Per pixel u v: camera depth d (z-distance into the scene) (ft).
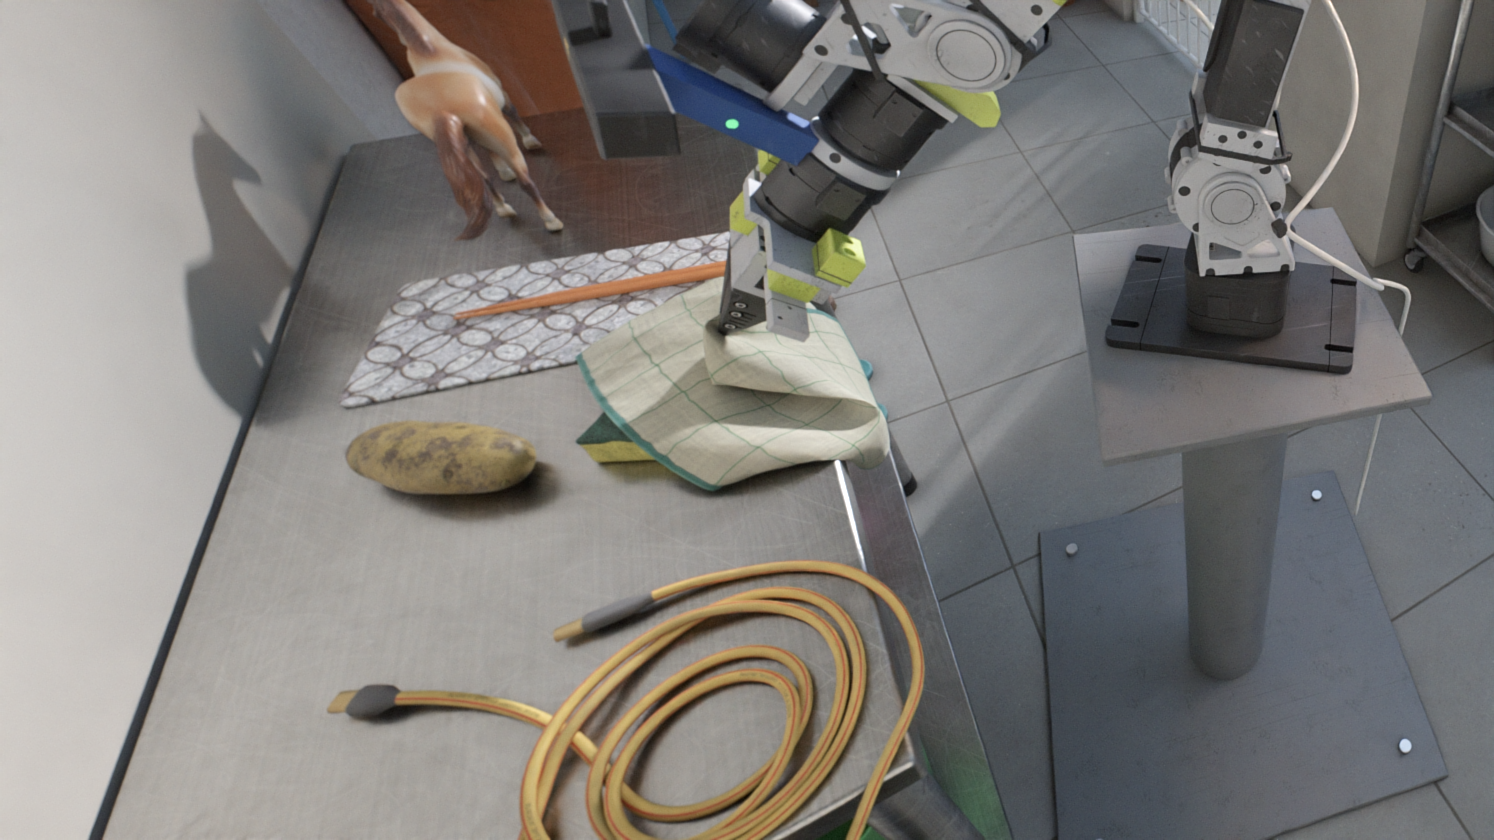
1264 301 2.030
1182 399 1.986
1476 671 3.960
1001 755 3.476
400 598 1.403
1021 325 5.396
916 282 5.603
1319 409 2.006
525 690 1.316
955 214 6.209
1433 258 5.826
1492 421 5.184
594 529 1.530
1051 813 3.337
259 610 1.366
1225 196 1.791
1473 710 3.819
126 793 1.167
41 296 1.351
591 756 1.240
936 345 5.187
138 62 1.728
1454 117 5.196
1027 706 3.633
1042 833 3.282
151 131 1.694
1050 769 3.456
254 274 1.822
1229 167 1.748
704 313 1.813
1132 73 8.208
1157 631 3.905
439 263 2.001
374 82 2.623
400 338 1.809
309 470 1.562
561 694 1.317
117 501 1.347
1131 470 4.626
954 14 1.393
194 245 1.692
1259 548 2.950
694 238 2.150
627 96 1.188
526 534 1.510
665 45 7.691
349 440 1.618
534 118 2.496
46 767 1.122
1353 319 2.219
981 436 4.697
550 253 2.065
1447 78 5.026
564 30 1.256
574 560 1.482
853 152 1.586
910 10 1.589
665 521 1.556
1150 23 9.147
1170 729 3.584
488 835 1.172
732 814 1.202
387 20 2.043
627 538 1.523
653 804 1.206
